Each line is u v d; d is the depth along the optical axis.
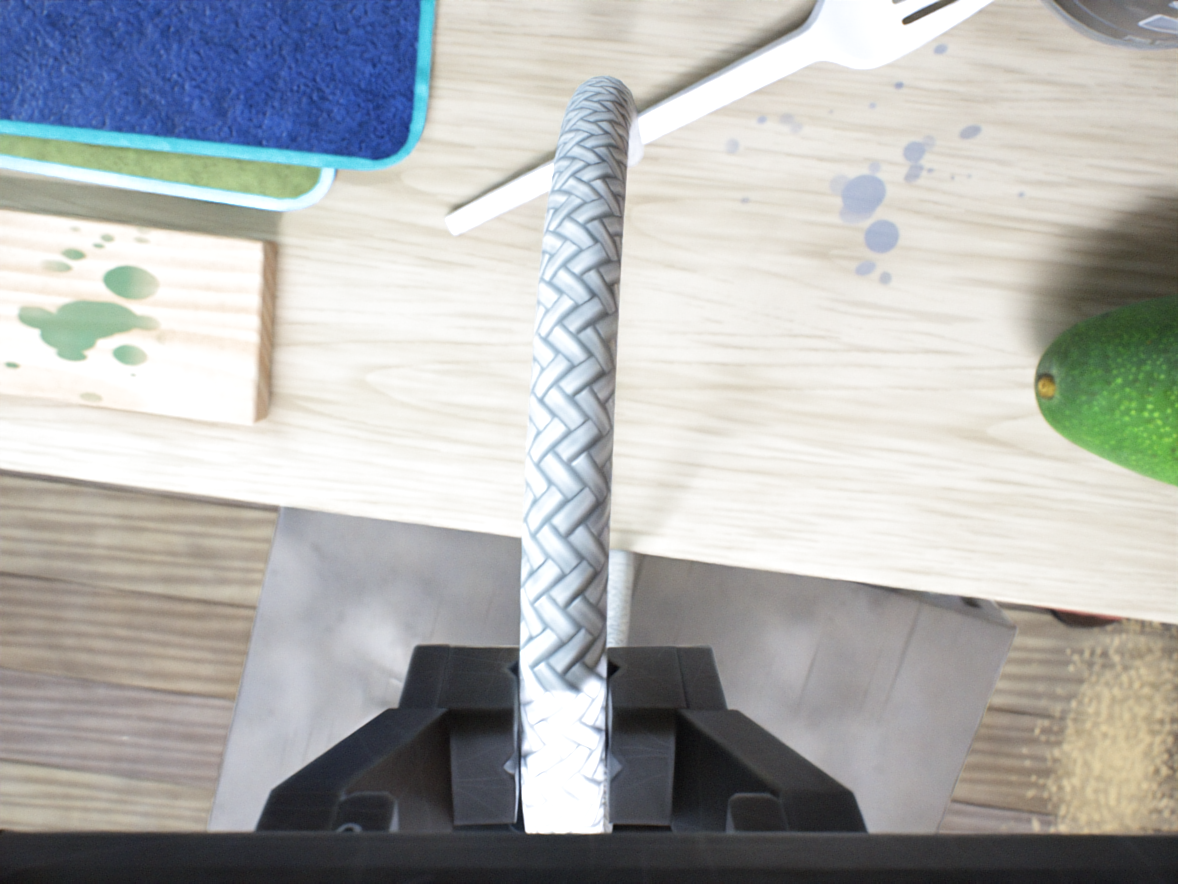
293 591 0.590
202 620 1.405
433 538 0.578
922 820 0.593
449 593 0.584
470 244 0.389
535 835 0.094
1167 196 0.370
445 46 0.375
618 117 0.163
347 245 0.392
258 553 1.380
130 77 0.376
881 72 0.368
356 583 0.586
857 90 0.369
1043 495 0.394
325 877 0.088
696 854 0.091
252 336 0.385
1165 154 0.367
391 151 0.379
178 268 0.382
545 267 0.140
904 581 0.404
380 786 0.116
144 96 0.377
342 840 0.093
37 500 1.385
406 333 0.397
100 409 0.412
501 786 0.131
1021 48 0.363
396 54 0.371
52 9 0.373
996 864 0.090
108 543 1.391
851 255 0.381
